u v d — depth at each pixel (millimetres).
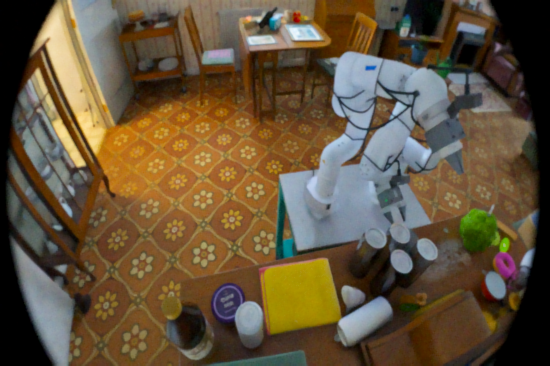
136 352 1296
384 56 3600
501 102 3360
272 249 1746
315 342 638
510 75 3240
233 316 637
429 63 2663
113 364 1241
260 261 1686
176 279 1586
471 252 808
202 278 740
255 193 2064
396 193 790
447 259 793
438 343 473
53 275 1380
